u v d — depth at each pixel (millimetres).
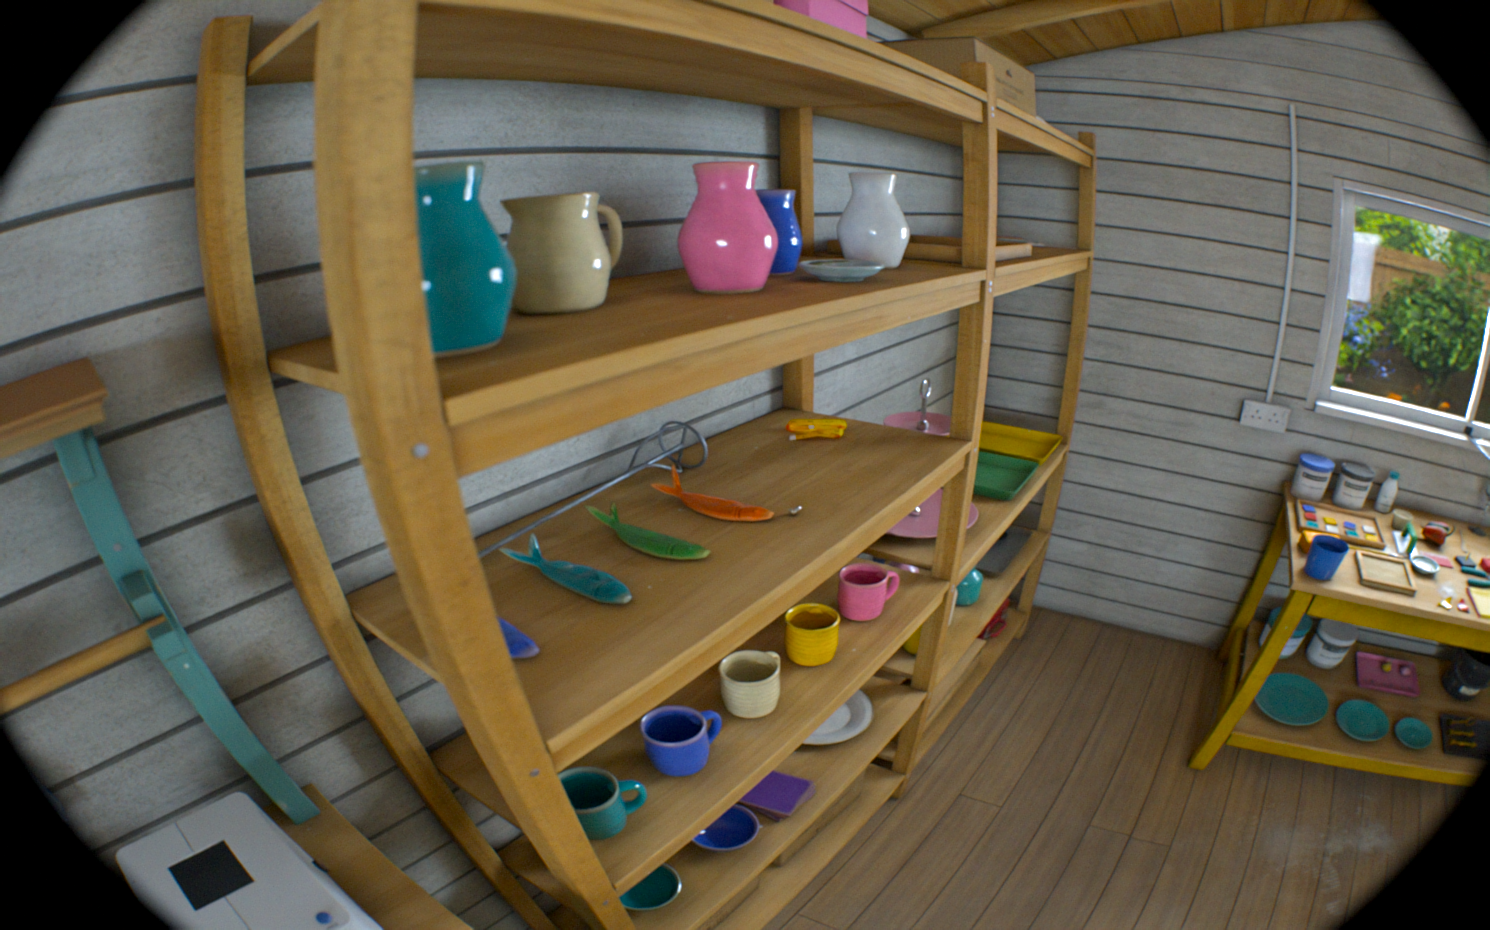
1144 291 1801
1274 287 1563
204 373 503
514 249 585
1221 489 1877
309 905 362
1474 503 1334
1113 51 1506
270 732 610
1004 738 1772
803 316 616
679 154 913
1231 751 1558
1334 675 1551
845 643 1072
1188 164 1557
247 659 585
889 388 1667
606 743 852
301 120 492
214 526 541
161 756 488
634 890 875
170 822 483
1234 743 1445
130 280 415
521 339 508
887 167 1394
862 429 1167
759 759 826
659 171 893
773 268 843
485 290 443
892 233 900
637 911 840
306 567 596
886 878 1317
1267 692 1537
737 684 867
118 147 354
